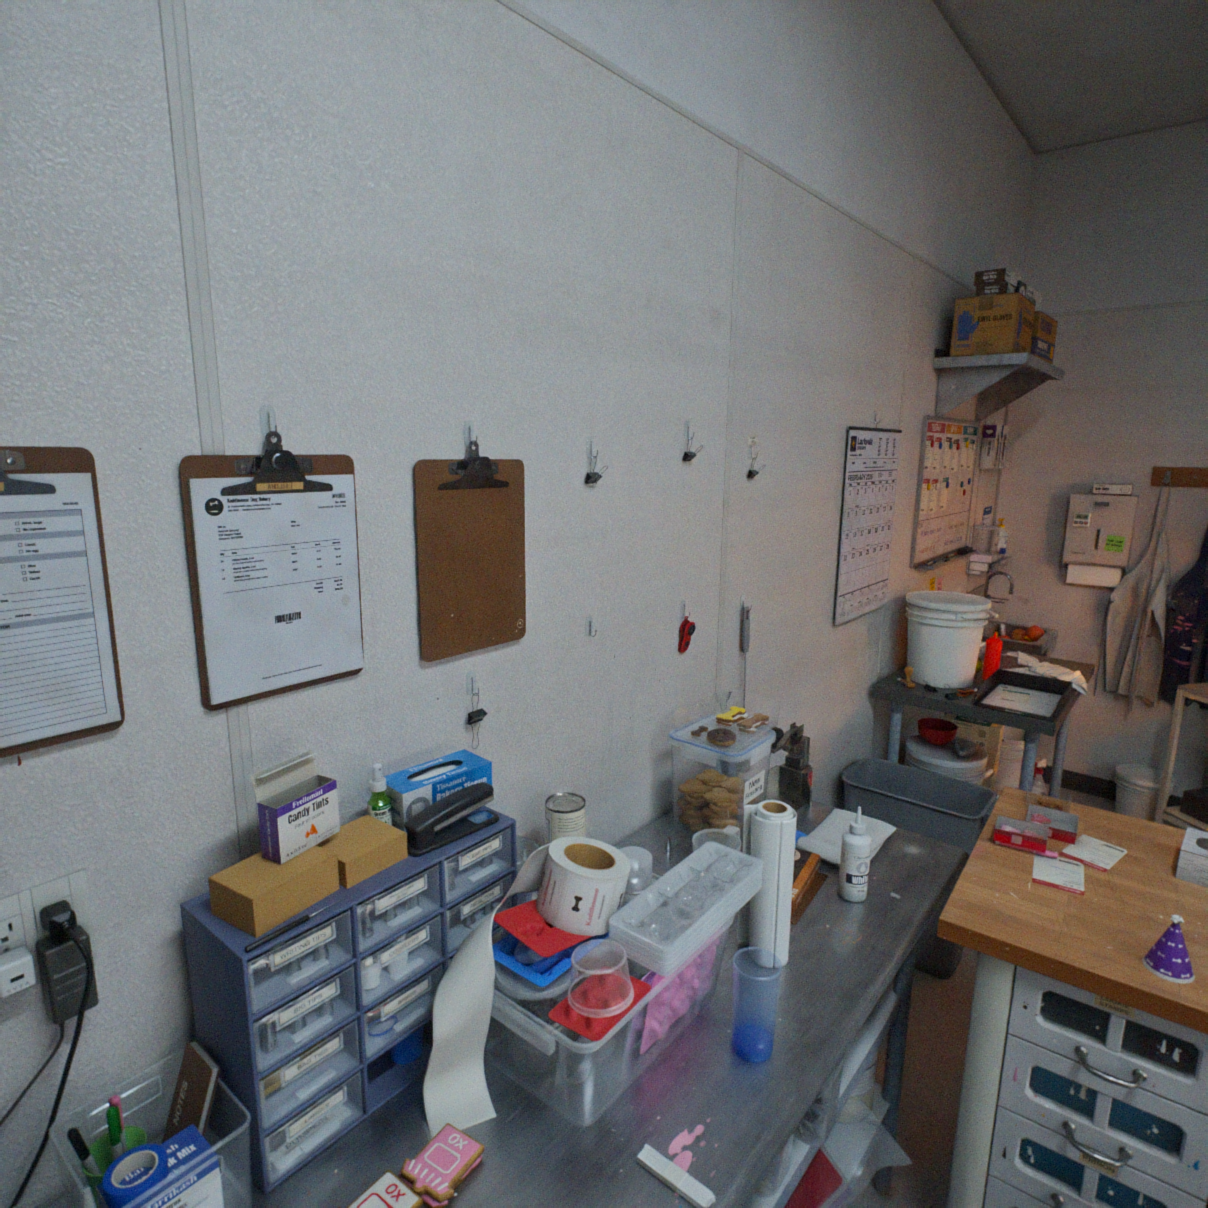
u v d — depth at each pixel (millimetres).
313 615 1031
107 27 778
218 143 873
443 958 1054
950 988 2530
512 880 1151
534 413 1322
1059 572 3918
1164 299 3486
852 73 2085
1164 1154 1266
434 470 1158
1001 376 2882
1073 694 2788
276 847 912
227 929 868
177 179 845
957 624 2771
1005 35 2654
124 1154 809
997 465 3672
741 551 1966
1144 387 3581
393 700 1172
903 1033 1729
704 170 1613
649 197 1484
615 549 1553
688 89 1533
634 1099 1018
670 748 1826
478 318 1199
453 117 1113
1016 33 2640
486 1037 1026
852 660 2709
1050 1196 1381
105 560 832
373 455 1086
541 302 1299
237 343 920
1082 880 1524
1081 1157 1338
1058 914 1412
